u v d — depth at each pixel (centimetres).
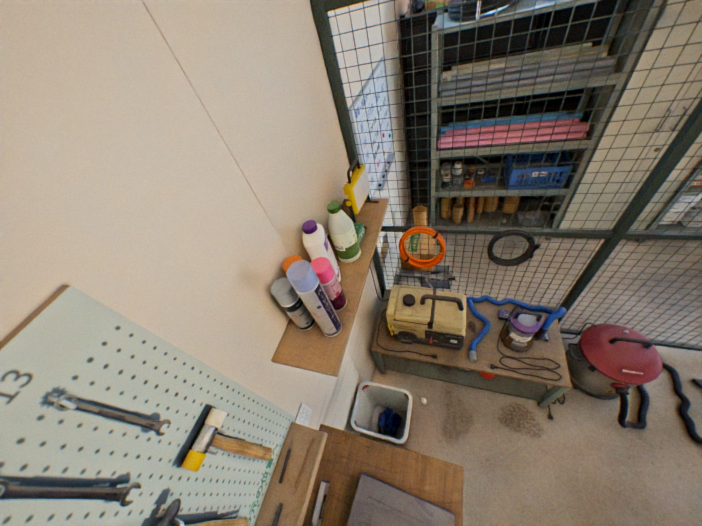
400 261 202.5
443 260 268.3
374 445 109.8
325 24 91.7
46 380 33.8
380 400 183.0
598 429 161.3
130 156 42.8
